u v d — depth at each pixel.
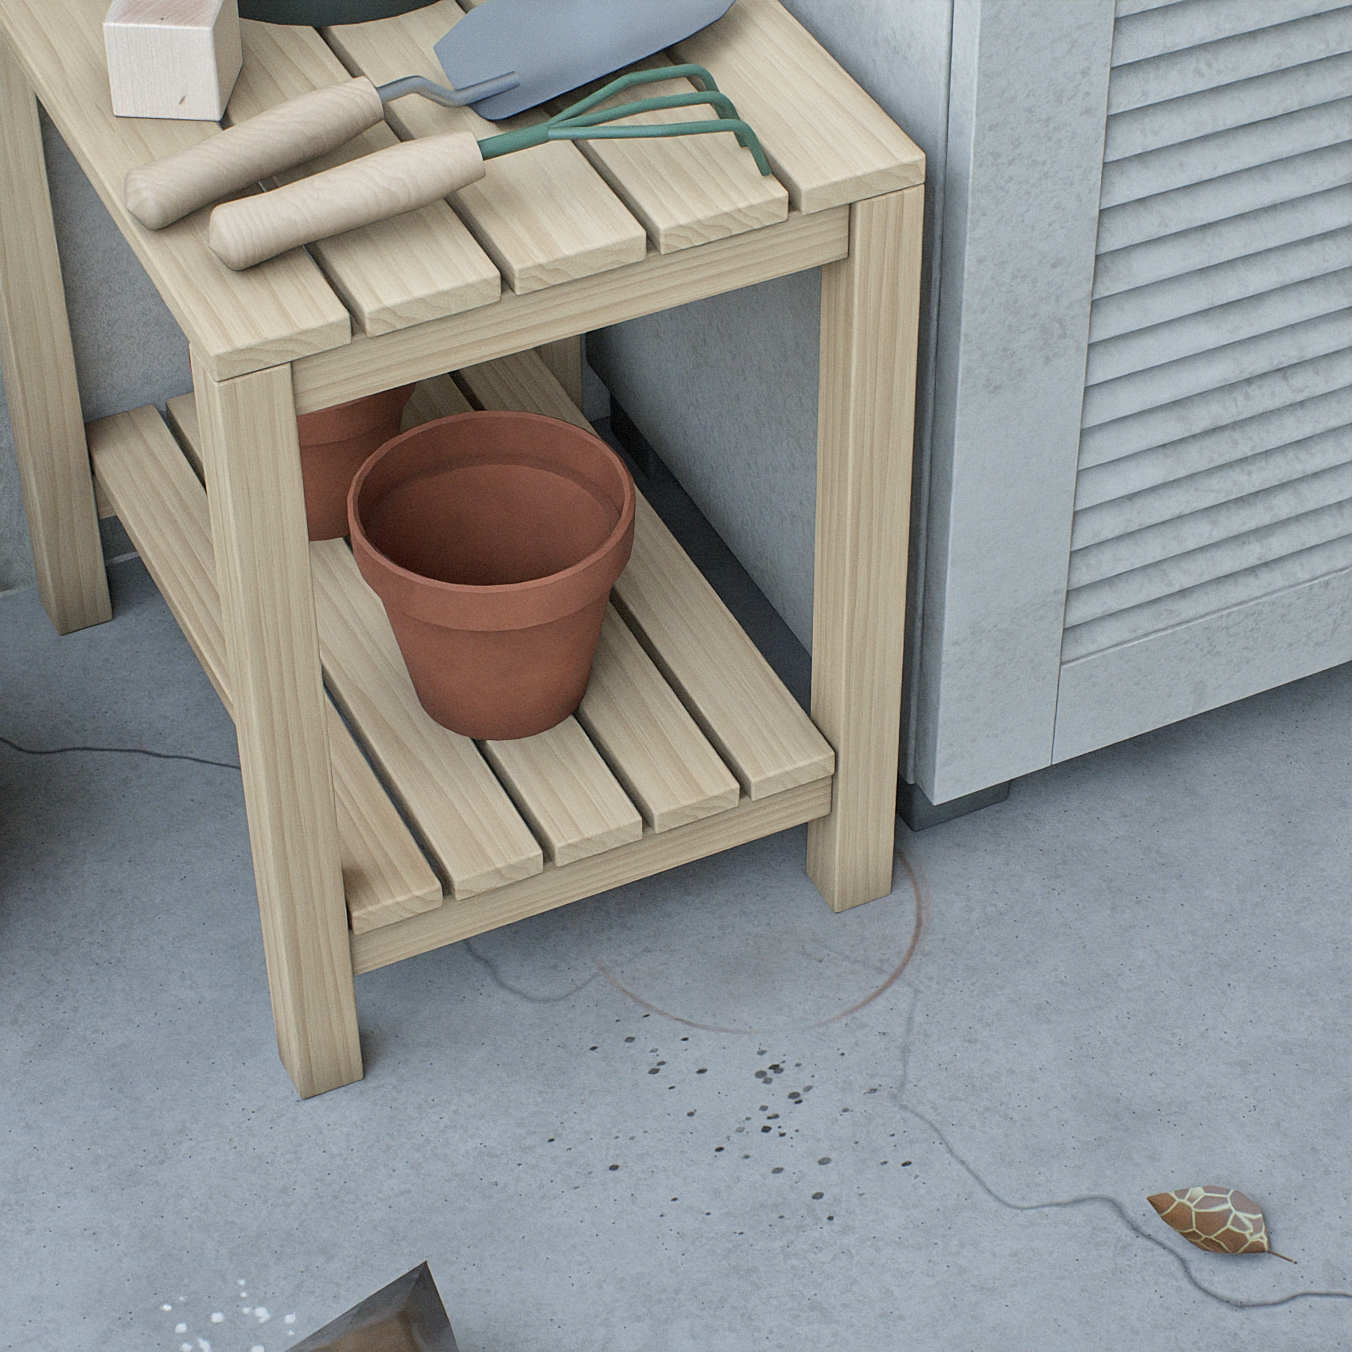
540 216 1.505
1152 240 1.649
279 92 1.580
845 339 1.598
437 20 1.623
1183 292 1.673
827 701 1.759
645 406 2.040
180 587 1.862
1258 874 1.863
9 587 2.037
